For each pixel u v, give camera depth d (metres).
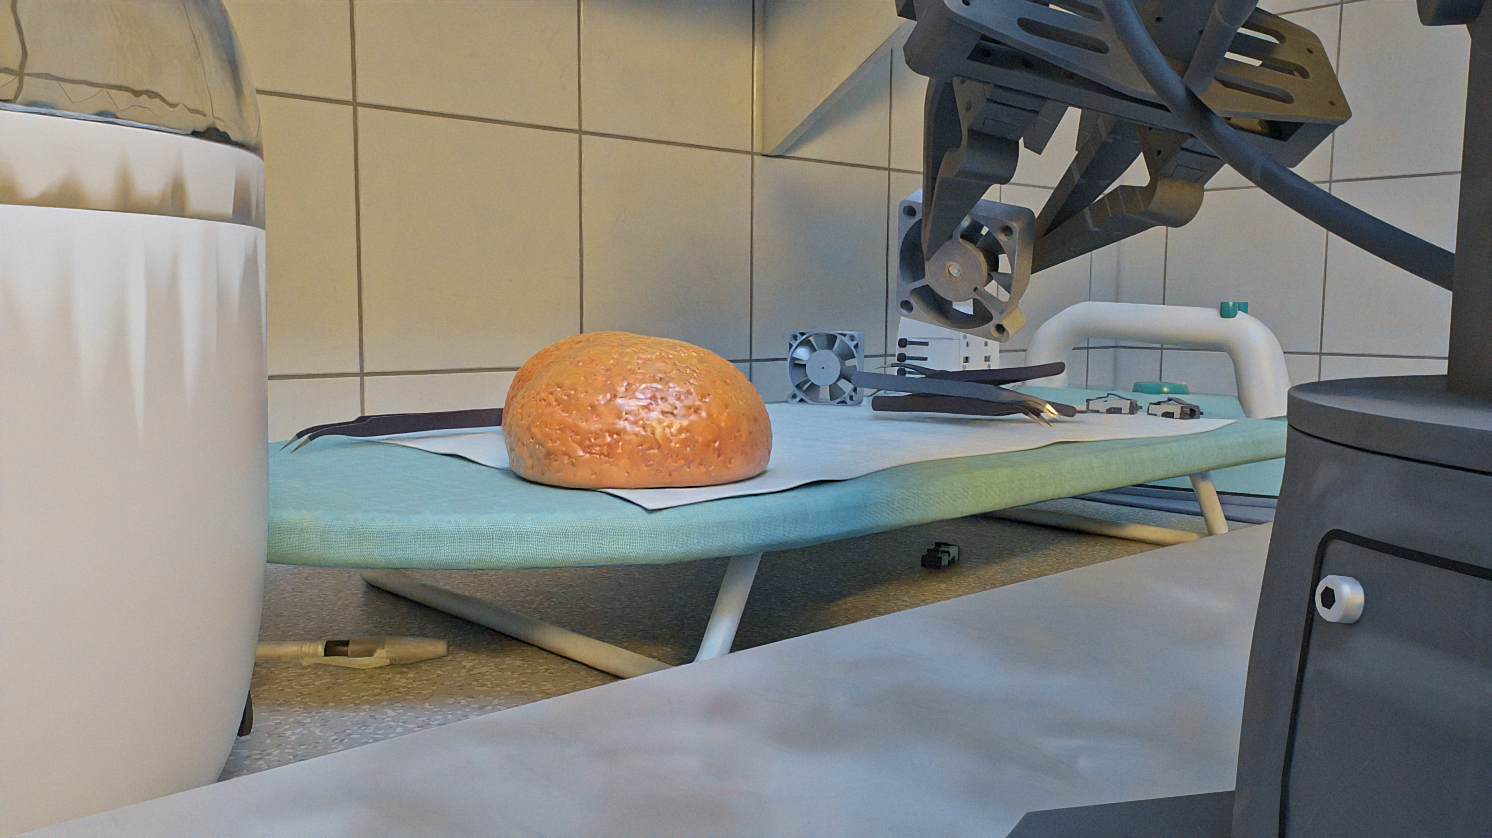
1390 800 0.098
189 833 0.211
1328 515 0.108
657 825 0.214
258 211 0.321
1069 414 0.716
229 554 0.307
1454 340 0.130
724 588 0.457
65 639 0.266
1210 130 0.252
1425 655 0.095
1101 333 0.979
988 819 0.217
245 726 0.361
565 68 1.028
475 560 0.404
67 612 0.266
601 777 0.235
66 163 0.258
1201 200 0.420
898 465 0.529
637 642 0.531
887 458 0.548
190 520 0.291
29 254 0.254
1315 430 0.114
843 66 1.102
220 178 0.297
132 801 0.290
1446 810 0.093
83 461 0.266
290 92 0.876
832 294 1.268
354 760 0.243
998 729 0.263
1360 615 0.102
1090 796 0.228
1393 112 1.381
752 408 0.474
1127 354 1.635
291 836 0.209
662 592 0.622
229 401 0.304
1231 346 0.898
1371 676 0.100
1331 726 0.104
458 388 0.982
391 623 0.560
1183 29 0.372
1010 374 0.699
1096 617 0.357
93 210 0.263
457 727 0.262
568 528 0.408
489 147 0.985
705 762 0.242
